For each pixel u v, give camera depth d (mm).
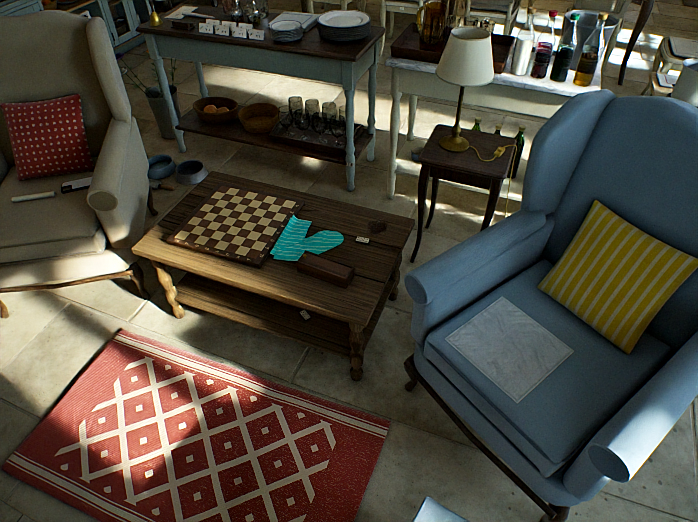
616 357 1438
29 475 1629
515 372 1406
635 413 1110
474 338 1495
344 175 2917
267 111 3018
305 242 1834
